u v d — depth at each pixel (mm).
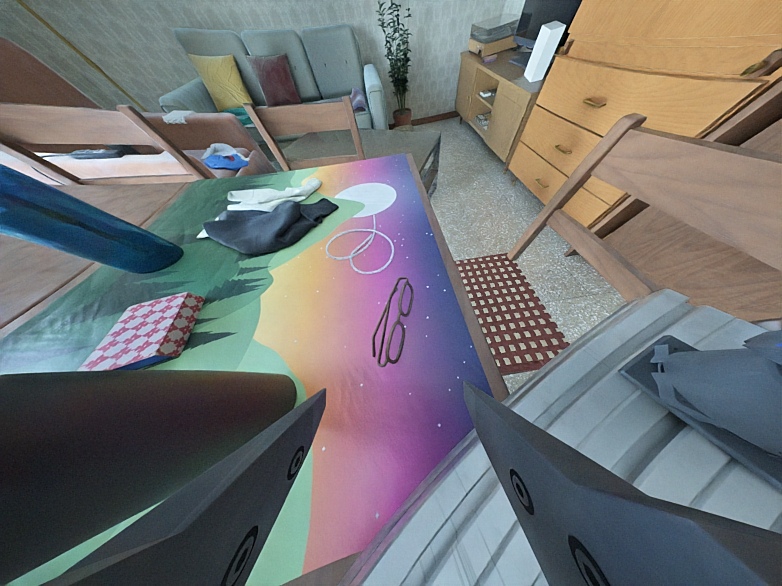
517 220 1442
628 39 909
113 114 684
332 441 214
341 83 2071
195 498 54
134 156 1068
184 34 1865
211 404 151
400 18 2043
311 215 426
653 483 162
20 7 1989
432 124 2666
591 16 1008
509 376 873
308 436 86
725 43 728
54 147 1150
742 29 696
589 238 451
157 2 1923
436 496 161
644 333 221
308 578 177
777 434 149
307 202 494
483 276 667
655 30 831
